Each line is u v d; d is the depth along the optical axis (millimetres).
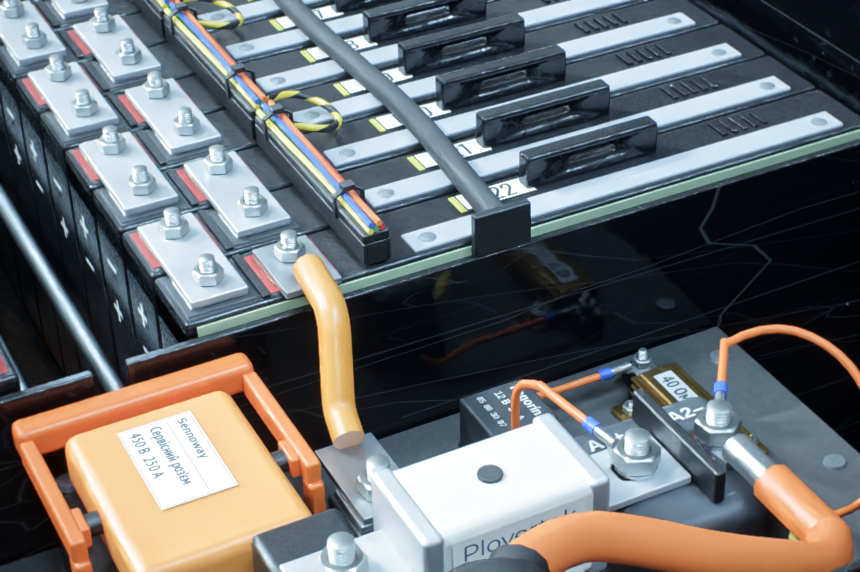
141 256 685
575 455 547
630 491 559
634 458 561
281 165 728
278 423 621
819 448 695
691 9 846
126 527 575
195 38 796
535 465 544
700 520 555
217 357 653
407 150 745
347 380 633
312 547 552
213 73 778
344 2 850
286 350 666
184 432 613
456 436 707
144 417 621
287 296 655
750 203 738
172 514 579
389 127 760
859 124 753
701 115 762
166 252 678
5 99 840
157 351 642
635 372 721
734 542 494
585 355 738
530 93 782
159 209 711
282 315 659
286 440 615
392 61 811
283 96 764
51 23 850
